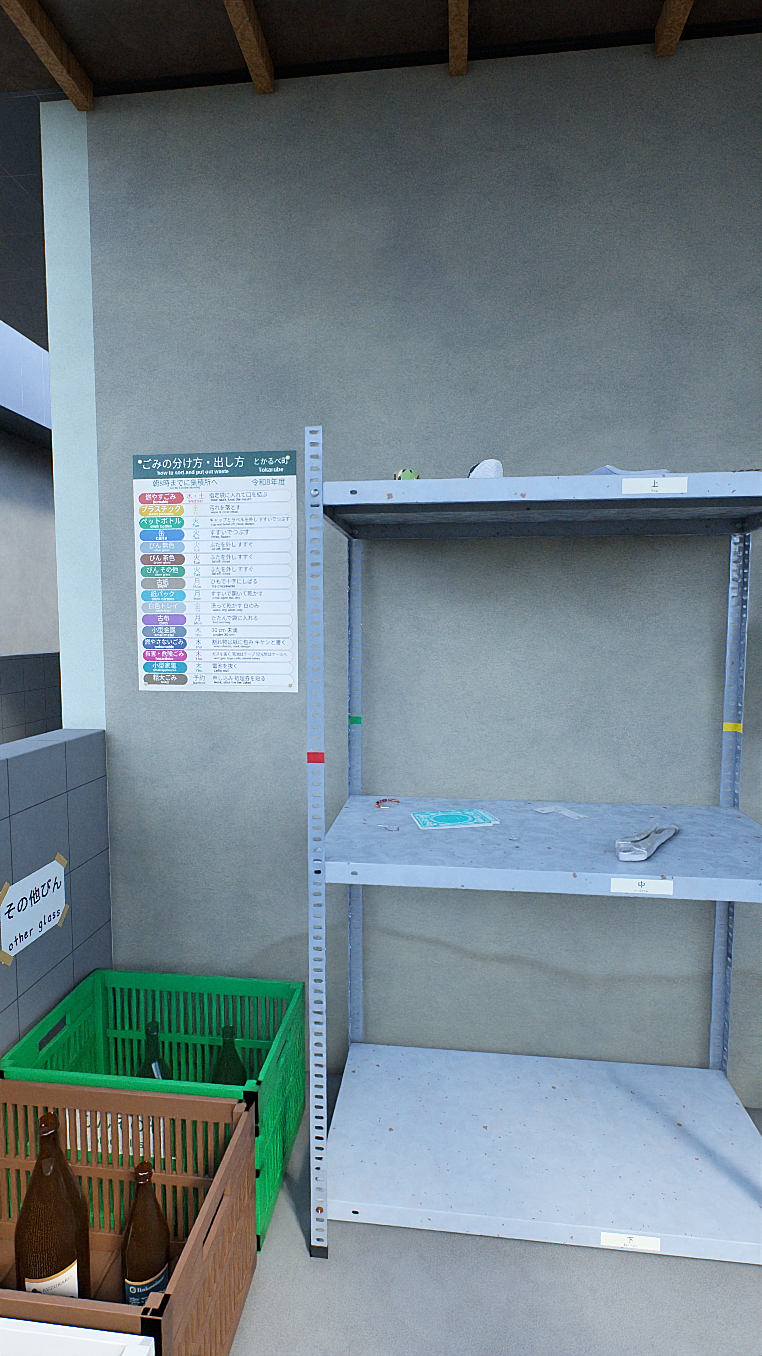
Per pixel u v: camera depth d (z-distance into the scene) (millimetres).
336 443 1586
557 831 1329
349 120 1525
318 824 1152
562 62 1464
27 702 3940
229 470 1619
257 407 1601
